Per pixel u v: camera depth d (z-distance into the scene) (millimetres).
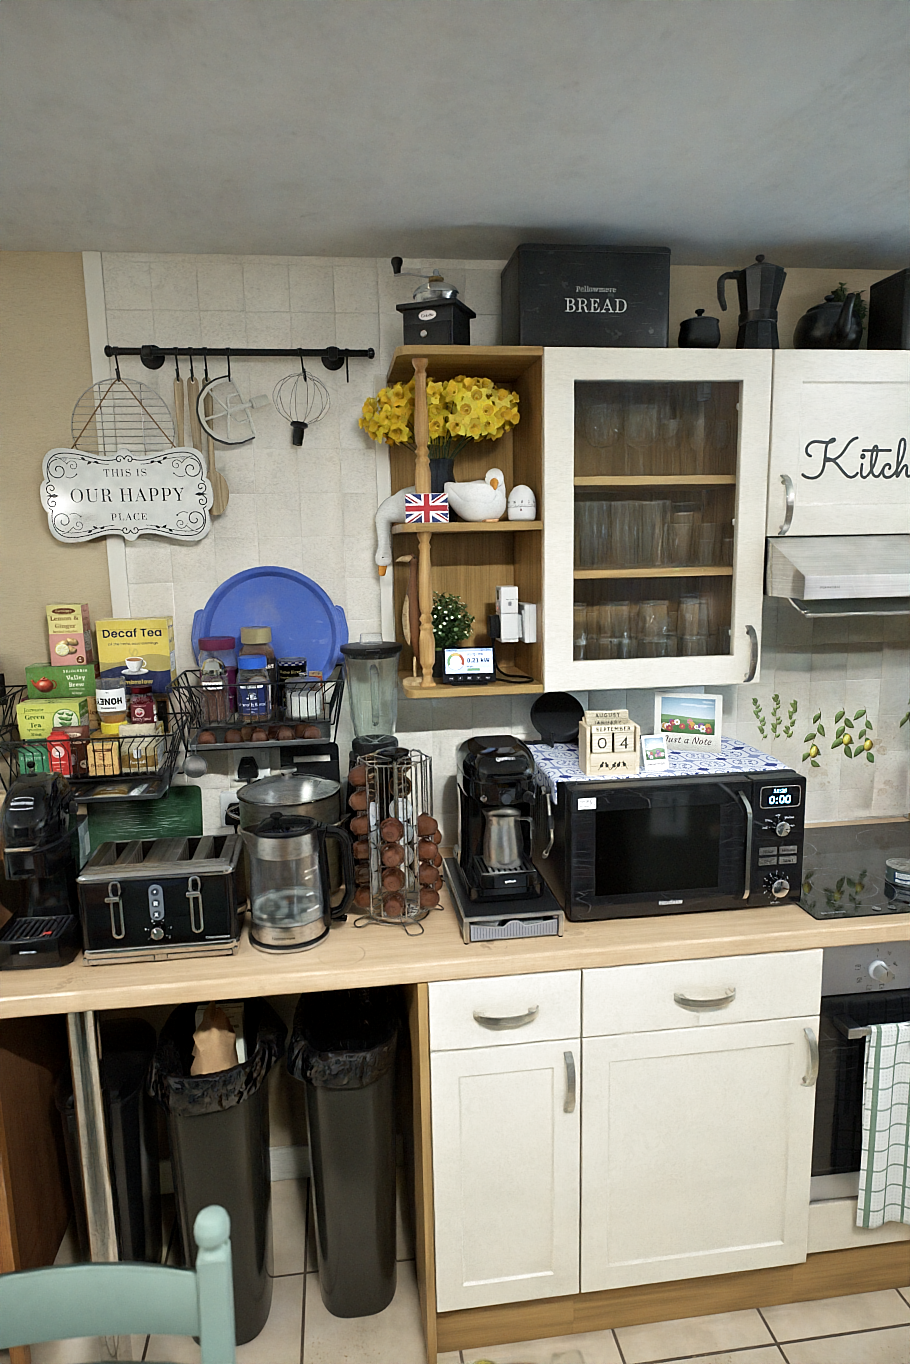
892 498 1885
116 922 1582
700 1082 1712
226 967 1587
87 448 1942
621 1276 1755
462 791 1779
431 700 2135
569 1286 1742
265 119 1314
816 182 1590
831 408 1833
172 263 1897
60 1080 1788
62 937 1590
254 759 2066
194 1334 1013
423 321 1775
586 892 1712
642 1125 1710
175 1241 2091
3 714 1996
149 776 1825
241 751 2065
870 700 2294
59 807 1622
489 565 2089
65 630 1892
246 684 1812
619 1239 1746
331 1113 1761
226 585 2004
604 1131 1694
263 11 1050
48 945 1577
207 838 1748
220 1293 1003
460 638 1956
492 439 1842
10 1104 1743
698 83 1237
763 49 1154
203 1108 1664
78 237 1789
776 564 1820
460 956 1610
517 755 1689
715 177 1559
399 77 1204
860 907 1775
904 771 2341
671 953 1651
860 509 1873
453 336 1761
